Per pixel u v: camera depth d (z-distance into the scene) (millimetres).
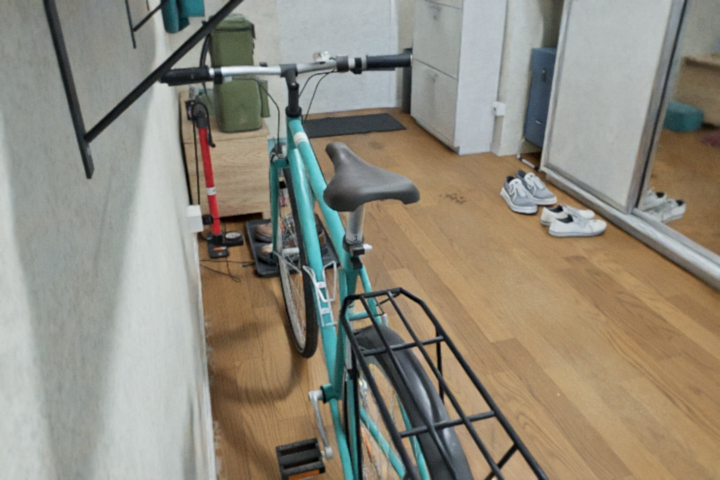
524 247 2583
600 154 2772
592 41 2716
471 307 2169
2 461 231
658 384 1787
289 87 1360
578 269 2408
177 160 2107
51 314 323
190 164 2608
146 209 871
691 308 2148
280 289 2294
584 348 1946
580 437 1601
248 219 2872
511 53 3373
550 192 2988
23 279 285
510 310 2149
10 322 260
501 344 1970
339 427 1212
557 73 2998
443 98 3698
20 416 256
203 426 1462
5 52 308
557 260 2476
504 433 1617
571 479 1478
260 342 1994
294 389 1784
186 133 2622
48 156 363
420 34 3918
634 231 2662
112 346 477
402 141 3947
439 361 846
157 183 1127
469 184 3248
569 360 1892
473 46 3384
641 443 1580
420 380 761
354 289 1068
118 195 622
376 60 1418
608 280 2328
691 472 1493
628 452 1553
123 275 581
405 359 798
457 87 3485
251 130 2637
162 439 693
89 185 477
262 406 1720
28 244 300
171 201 1461
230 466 1526
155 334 767
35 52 368
